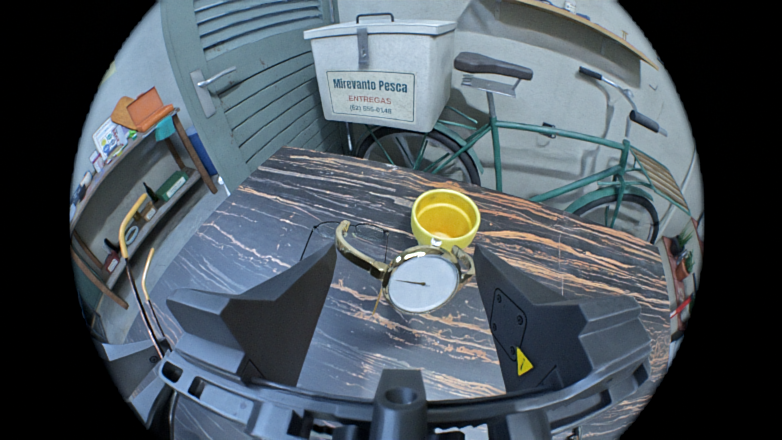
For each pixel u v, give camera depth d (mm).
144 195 129
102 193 985
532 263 387
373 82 674
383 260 410
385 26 519
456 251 149
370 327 334
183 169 1728
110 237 1127
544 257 392
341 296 368
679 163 578
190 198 1772
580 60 652
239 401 51
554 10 459
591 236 414
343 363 298
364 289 375
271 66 747
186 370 52
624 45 390
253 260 416
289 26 729
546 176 1147
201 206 1684
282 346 77
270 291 79
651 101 535
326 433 53
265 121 821
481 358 291
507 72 623
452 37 717
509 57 809
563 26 585
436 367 289
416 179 547
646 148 704
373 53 600
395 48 568
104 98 699
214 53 495
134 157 1257
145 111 1045
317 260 104
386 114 746
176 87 1431
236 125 695
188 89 464
